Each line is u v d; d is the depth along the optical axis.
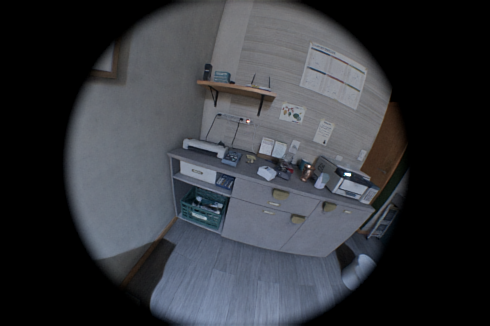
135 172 0.484
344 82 0.651
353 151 0.841
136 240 0.530
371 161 1.301
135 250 0.518
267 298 0.547
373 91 0.591
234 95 0.903
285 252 0.922
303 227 0.693
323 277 0.675
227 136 1.062
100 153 0.291
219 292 0.556
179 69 0.543
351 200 0.592
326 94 0.734
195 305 0.447
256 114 0.931
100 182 0.307
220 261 0.771
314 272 0.729
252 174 0.655
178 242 0.827
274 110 0.887
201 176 0.794
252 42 0.695
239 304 0.499
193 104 0.823
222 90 0.837
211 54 0.771
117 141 0.354
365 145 0.786
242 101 0.911
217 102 0.955
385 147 1.062
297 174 0.812
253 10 0.562
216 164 0.674
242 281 0.652
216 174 0.770
